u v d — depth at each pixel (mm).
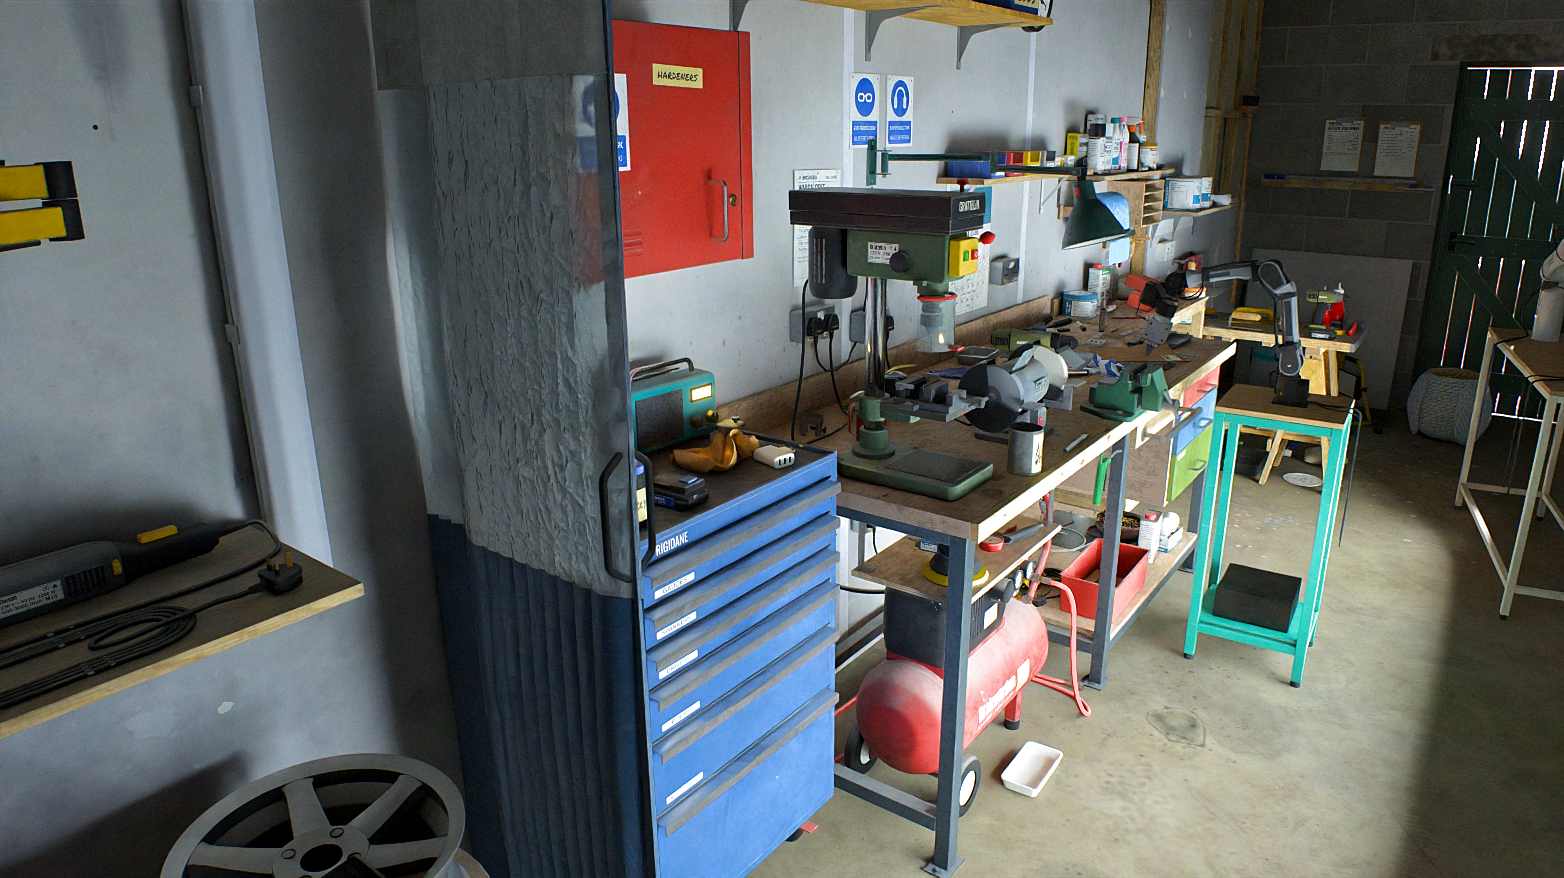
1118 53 4170
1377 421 5609
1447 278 5717
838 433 2524
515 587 1607
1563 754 2588
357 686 1732
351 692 1724
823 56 2513
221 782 1553
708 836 1938
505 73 1333
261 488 1495
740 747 1976
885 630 2443
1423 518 4221
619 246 1299
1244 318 4540
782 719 2085
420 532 1787
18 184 1097
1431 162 5487
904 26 2792
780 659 2035
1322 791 2488
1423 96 5432
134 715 1427
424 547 1800
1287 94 5863
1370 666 3066
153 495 1403
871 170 2773
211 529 1374
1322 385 4384
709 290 2314
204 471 1457
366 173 1586
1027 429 2245
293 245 1510
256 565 1352
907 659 2437
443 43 1396
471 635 1796
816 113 2530
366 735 1763
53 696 1032
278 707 1615
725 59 1842
